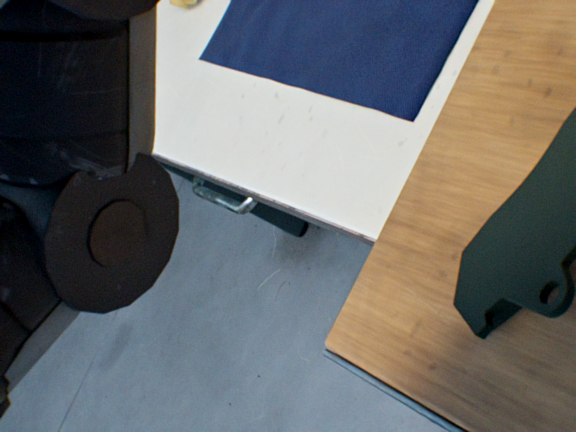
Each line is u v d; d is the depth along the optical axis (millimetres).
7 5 136
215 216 2488
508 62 353
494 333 304
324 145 590
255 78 698
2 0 99
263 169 635
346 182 556
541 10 350
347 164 563
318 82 620
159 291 2558
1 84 140
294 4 695
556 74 330
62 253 146
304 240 2133
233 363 2149
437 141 367
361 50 595
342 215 546
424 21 558
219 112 721
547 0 349
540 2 352
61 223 144
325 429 1818
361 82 580
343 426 1783
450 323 322
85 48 139
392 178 524
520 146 330
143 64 148
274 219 2098
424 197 359
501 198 327
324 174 577
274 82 674
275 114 653
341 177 562
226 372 2156
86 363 2726
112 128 145
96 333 2753
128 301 157
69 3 134
